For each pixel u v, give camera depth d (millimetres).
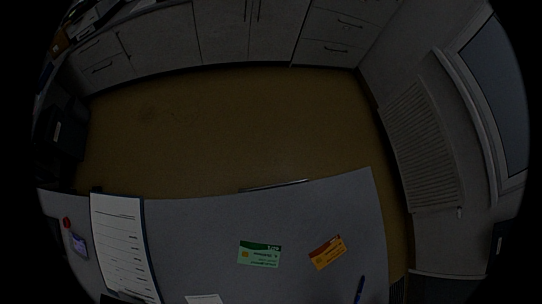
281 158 1143
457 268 404
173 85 1198
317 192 352
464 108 583
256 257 272
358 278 277
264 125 1216
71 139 571
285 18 966
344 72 1662
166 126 1056
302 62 1456
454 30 492
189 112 1137
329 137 1286
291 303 235
